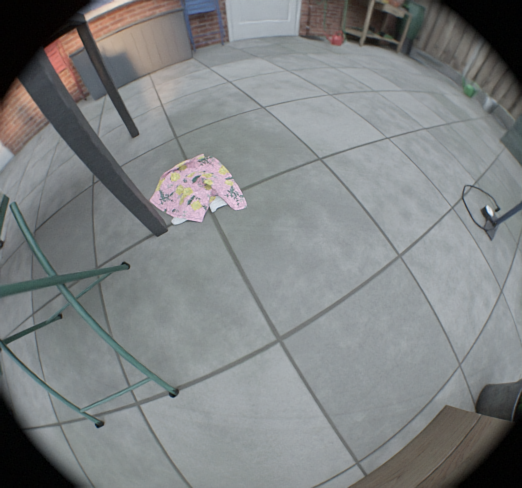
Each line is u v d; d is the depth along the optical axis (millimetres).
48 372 415
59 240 636
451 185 759
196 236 635
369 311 542
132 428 388
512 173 919
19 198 783
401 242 630
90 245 626
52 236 646
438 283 569
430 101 1198
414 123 968
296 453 384
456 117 1148
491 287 549
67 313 517
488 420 206
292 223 653
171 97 1047
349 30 1829
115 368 464
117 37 837
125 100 1118
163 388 454
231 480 342
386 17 1694
